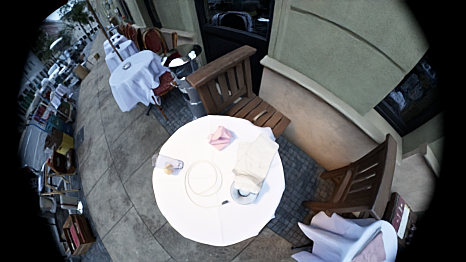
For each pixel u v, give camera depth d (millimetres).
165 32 1380
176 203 462
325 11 355
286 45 659
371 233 267
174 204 459
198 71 657
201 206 451
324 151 1004
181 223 416
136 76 999
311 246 698
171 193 483
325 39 462
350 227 379
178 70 899
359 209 347
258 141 581
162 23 1395
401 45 170
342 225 441
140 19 1725
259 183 452
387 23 171
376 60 315
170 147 590
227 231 402
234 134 612
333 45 451
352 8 253
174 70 891
